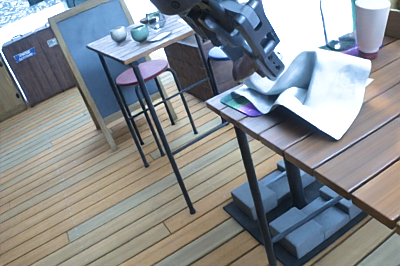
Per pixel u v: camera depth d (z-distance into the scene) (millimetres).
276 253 1230
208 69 1971
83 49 2121
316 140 503
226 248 1335
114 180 1973
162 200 1698
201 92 2446
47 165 2385
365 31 624
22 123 3329
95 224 1688
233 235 1381
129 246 1494
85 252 1538
